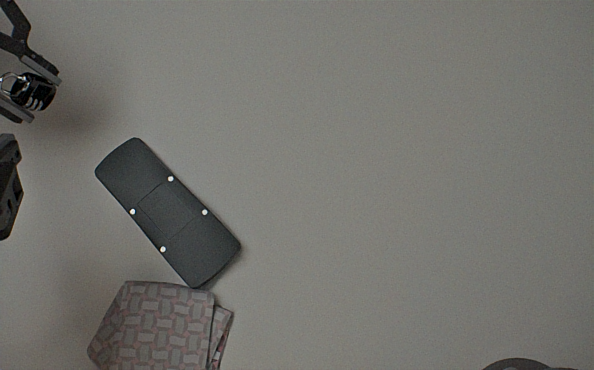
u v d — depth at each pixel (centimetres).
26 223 59.8
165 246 57.2
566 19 65.8
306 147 62.1
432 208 61.0
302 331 58.1
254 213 60.5
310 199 60.9
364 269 59.5
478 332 58.4
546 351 58.2
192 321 55.9
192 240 57.3
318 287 59.0
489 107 63.4
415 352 57.9
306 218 60.5
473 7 65.9
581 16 65.9
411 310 58.8
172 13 65.0
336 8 65.5
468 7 65.8
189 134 62.1
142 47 64.0
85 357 57.2
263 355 57.6
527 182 61.8
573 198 61.5
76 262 59.1
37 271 58.8
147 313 55.5
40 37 64.0
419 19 65.4
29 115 50.3
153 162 59.1
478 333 58.4
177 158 61.5
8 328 57.6
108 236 59.7
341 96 63.3
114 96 62.8
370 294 59.0
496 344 58.2
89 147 61.6
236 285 58.9
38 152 61.4
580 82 64.2
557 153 62.5
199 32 64.5
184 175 61.2
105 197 60.5
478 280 59.5
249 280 59.0
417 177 61.6
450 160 62.1
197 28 64.6
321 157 61.9
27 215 60.0
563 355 58.1
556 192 61.6
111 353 54.6
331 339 58.0
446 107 63.3
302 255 59.7
